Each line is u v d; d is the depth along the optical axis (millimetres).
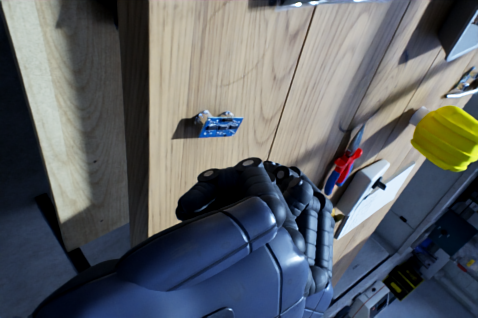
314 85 444
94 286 142
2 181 1467
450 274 3292
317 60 414
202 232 155
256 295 163
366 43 455
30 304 2075
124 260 149
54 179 1201
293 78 408
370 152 734
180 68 300
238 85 358
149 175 363
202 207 196
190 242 152
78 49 976
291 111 450
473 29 599
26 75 939
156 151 346
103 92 1104
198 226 156
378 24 444
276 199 171
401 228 2713
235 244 156
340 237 1016
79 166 1229
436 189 2403
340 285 2561
